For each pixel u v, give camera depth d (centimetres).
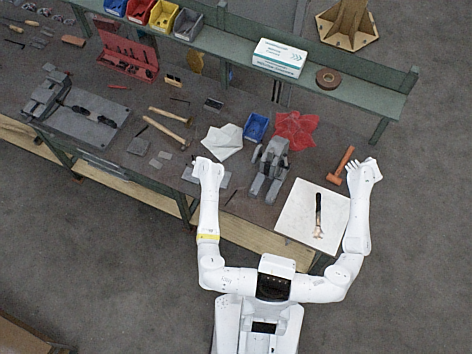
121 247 300.9
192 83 251.2
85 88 249.6
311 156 230.1
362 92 190.0
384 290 288.1
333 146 232.8
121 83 251.2
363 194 171.8
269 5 209.2
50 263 295.9
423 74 367.6
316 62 196.8
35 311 282.0
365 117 348.4
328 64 194.6
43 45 263.9
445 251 299.8
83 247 300.9
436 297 286.1
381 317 280.5
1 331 234.6
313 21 394.3
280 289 142.5
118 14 207.8
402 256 298.2
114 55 257.9
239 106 244.2
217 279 145.4
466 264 295.8
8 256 298.1
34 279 291.1
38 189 320.3
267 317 169.7
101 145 226.6
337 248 207.6
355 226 168.4
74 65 257.1
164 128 234.9
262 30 194.3
